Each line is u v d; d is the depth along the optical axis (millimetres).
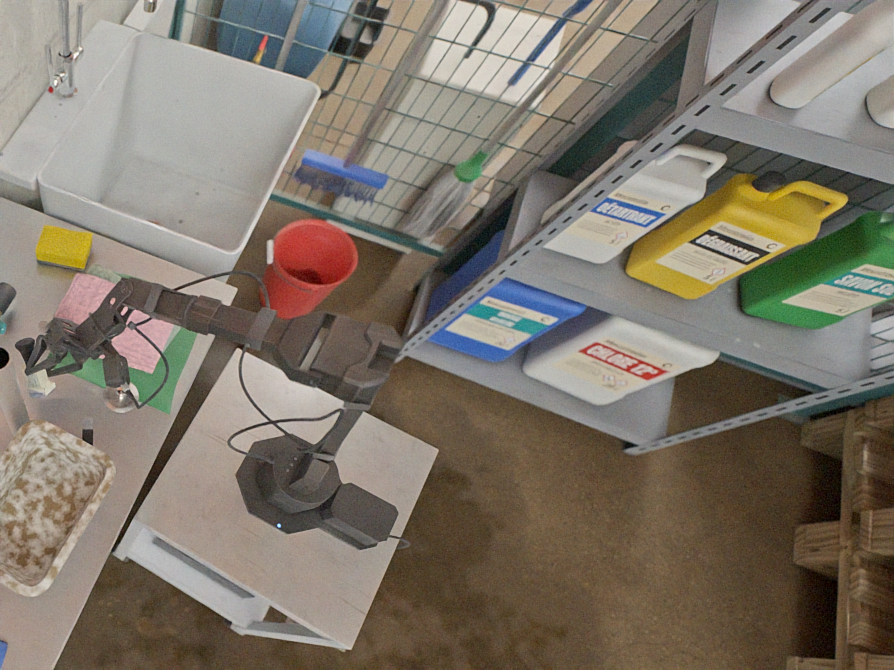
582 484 1657
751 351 1225
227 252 961
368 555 913
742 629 1501
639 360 1436
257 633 1301
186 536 934
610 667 1479
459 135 1518
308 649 1520
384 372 567
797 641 1486
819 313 1177
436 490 1666
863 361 1194
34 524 807
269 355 1847
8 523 809
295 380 601
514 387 1670
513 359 1702
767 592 1532
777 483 1638
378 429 990
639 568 1566
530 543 1601
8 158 1056
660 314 1252
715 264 1168
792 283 1156
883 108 859
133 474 833
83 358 800
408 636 1523
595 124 1290
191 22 1850
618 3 1064
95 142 1216
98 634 1552
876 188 1201
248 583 903
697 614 1518
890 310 1623
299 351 590
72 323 762
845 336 1216
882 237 1031
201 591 1373
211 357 1852
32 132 1078
